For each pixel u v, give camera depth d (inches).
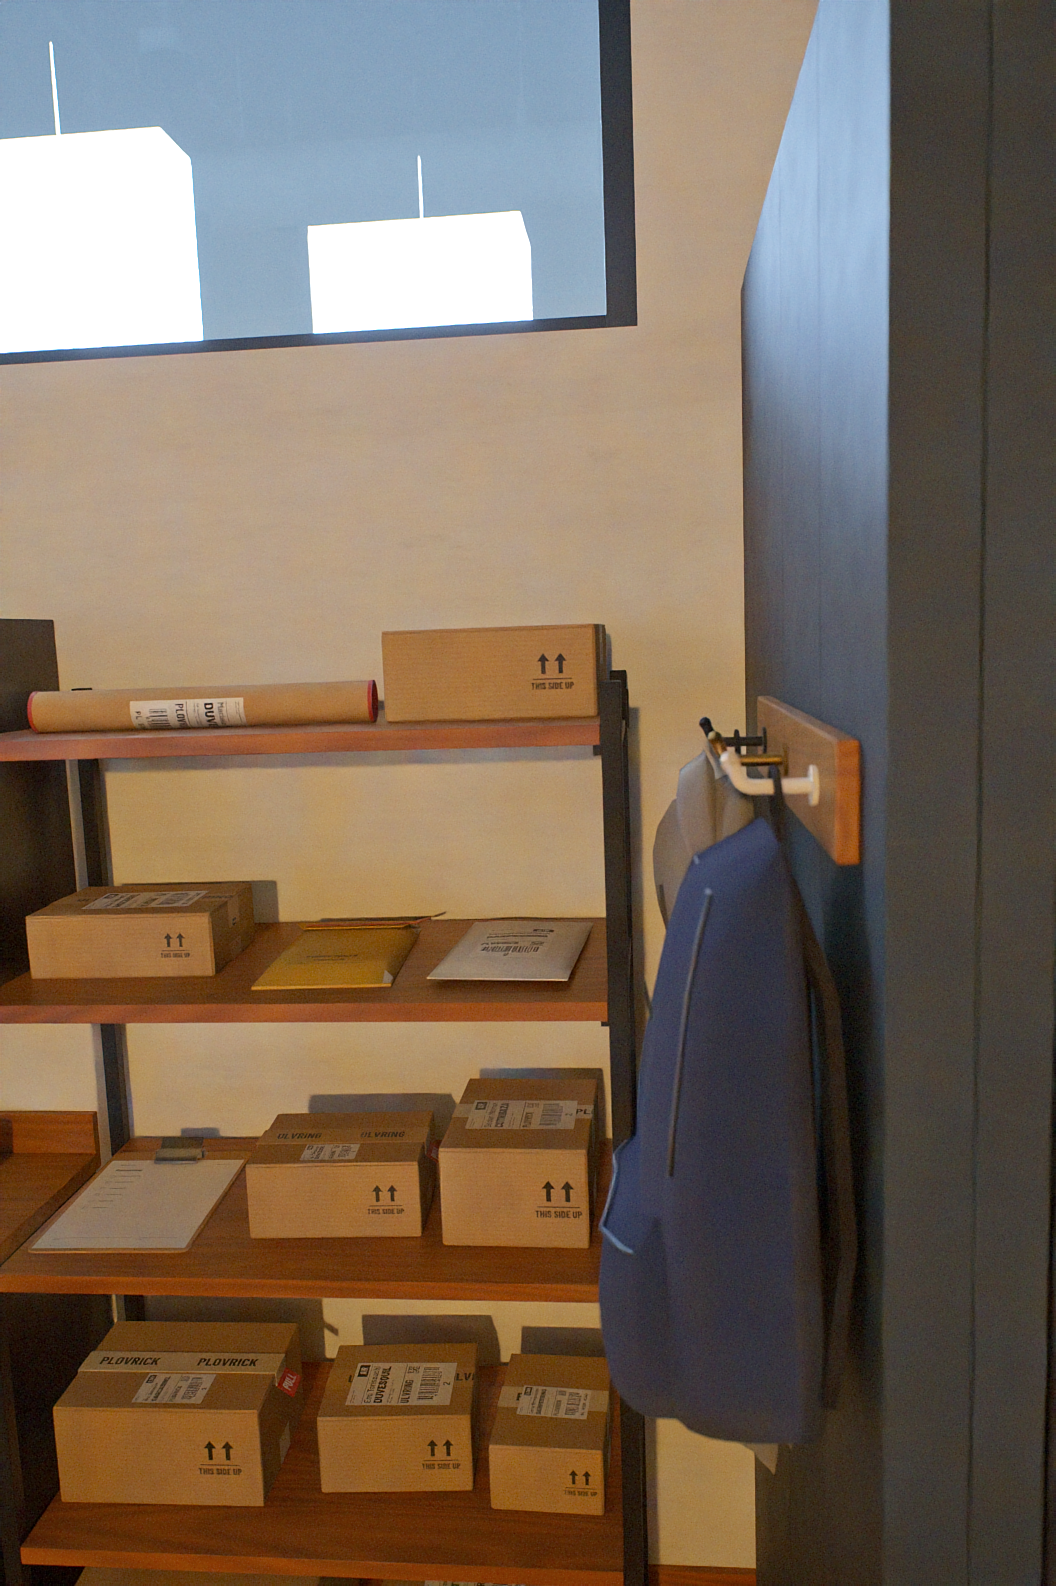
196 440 74.23
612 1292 36.87
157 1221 67.90
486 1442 72.23
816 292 39.78
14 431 75.24
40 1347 72.85
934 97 27.84
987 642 29.37
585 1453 65.42
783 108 68.48
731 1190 33.67
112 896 69.43
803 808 40.64
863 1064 34.21
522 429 72.27
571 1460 65.55
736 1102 33.52
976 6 27.49
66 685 77.16
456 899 76.63
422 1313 80.75
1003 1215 31.28
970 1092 30.93
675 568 72.53
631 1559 61.73
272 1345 72.87
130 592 75.93
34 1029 80.63
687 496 71.89
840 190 34.69
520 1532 64.87
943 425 28.79
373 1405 68.64
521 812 75.46
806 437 42.97
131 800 77.80
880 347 29.48
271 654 75.61
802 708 45.79
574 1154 62.72
